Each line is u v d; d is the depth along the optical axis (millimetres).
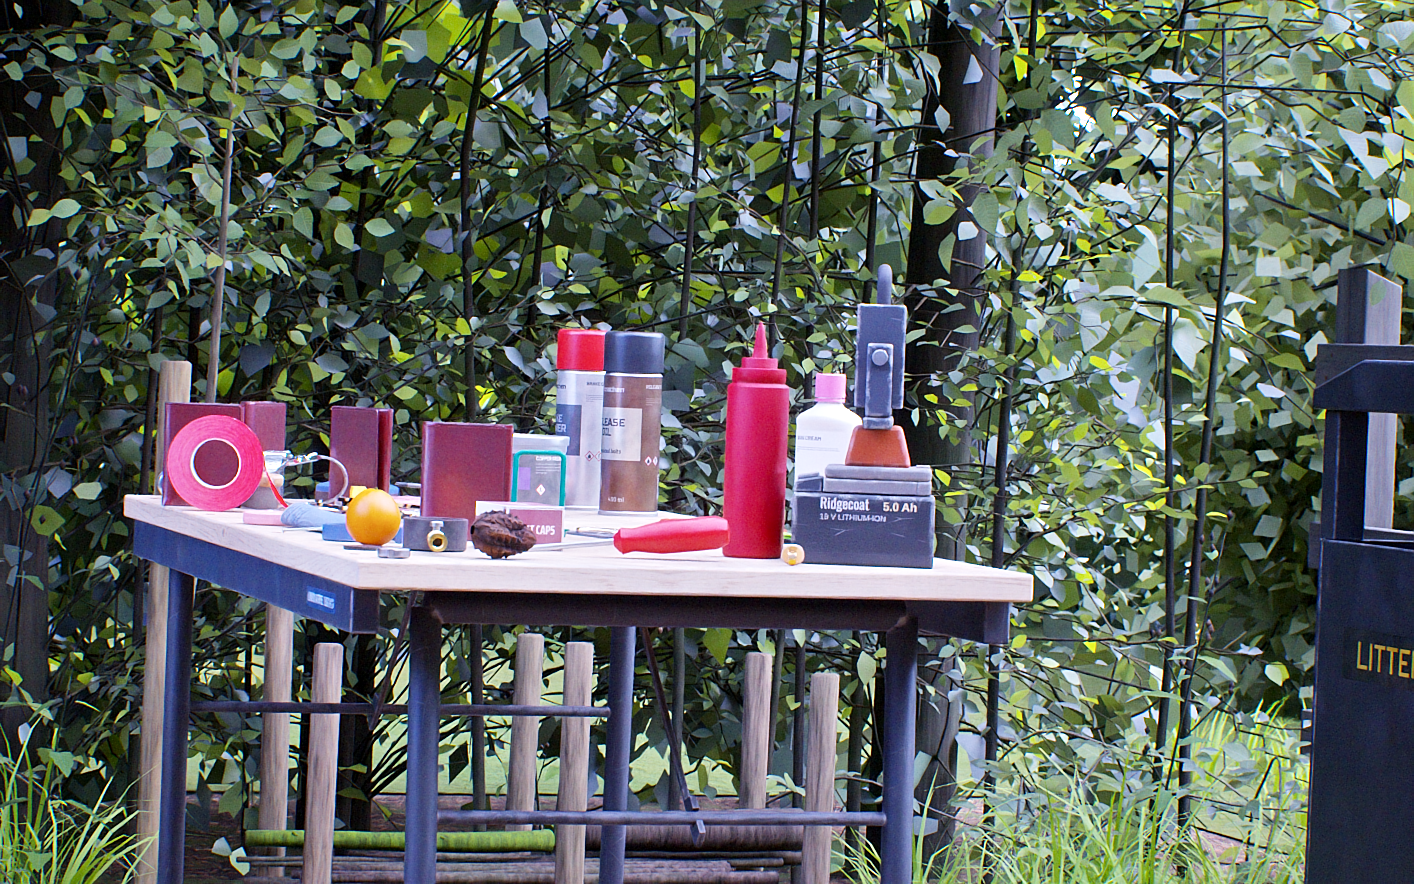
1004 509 7766
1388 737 5932
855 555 3685
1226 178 8102
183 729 4547
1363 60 8035
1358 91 7648
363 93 7753
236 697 7486
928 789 8087
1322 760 6136
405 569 3490
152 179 7033
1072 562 9073
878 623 3708
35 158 7326
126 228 6687
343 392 7833
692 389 7440
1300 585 12055
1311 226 12528
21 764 7313
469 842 6577
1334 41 8506
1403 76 7647
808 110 7717
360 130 8242
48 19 7333
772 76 8040
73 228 5956
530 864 6599
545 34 7232
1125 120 16277
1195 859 7053
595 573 3538
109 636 8235
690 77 7953
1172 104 7836
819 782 6483
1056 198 7874
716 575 3570
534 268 7948
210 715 8918
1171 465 7870
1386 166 7546
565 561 3580
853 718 8035
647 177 7962
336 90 6088
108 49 6698
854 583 3607
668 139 8681
